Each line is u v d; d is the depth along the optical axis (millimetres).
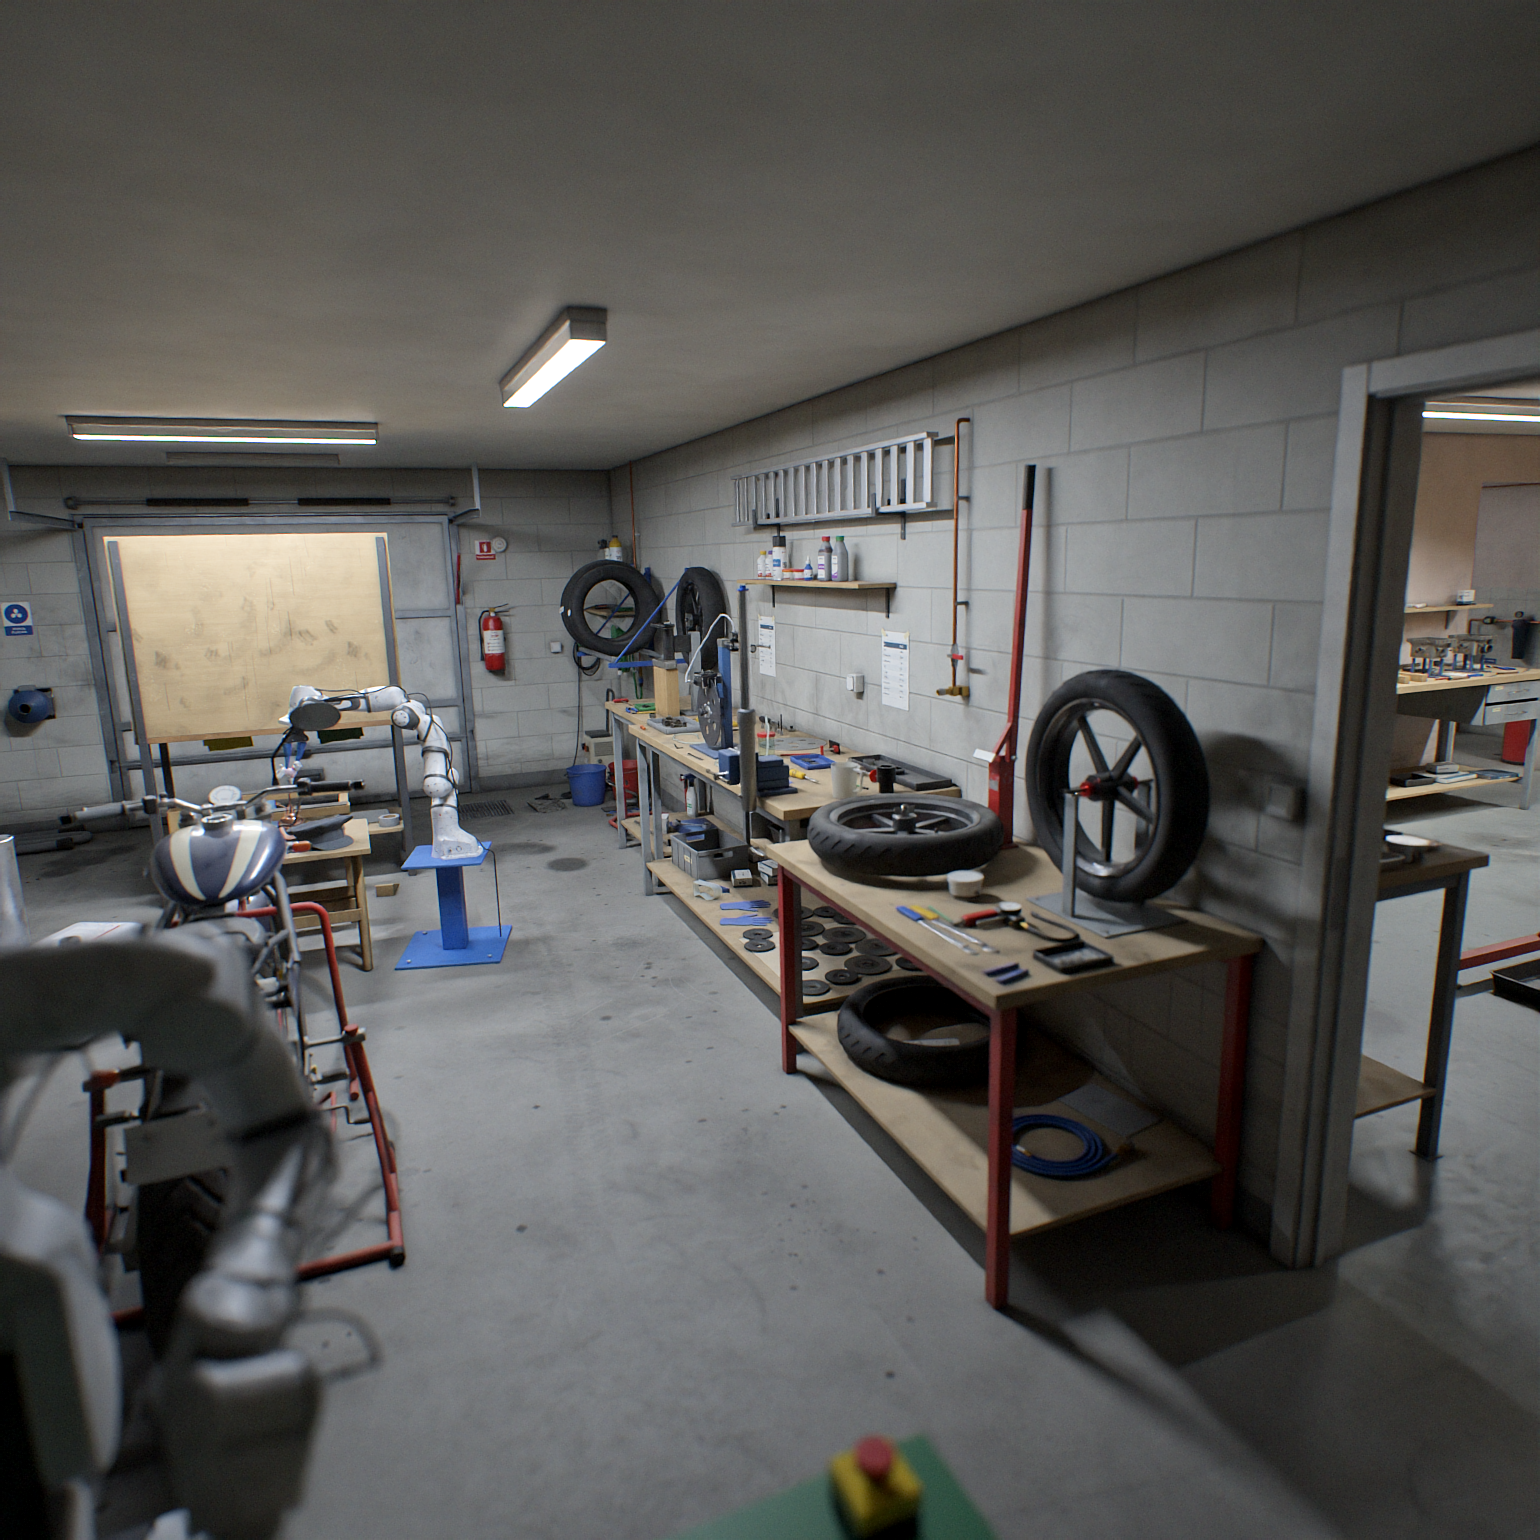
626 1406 2133
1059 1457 1989
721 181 1846
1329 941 2320
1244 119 1633
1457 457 6659
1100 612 2898
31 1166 3049
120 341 3014
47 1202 1023
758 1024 3854
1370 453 2104
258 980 3068
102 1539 1869
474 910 5193
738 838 5730
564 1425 2090
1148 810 2492
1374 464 2114
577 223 2057
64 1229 1007
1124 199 1996
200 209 1923
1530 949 4144
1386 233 2026
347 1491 1954
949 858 2878
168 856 2768
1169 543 2633
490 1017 3970
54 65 1363
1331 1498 1889
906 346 3376
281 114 1528
